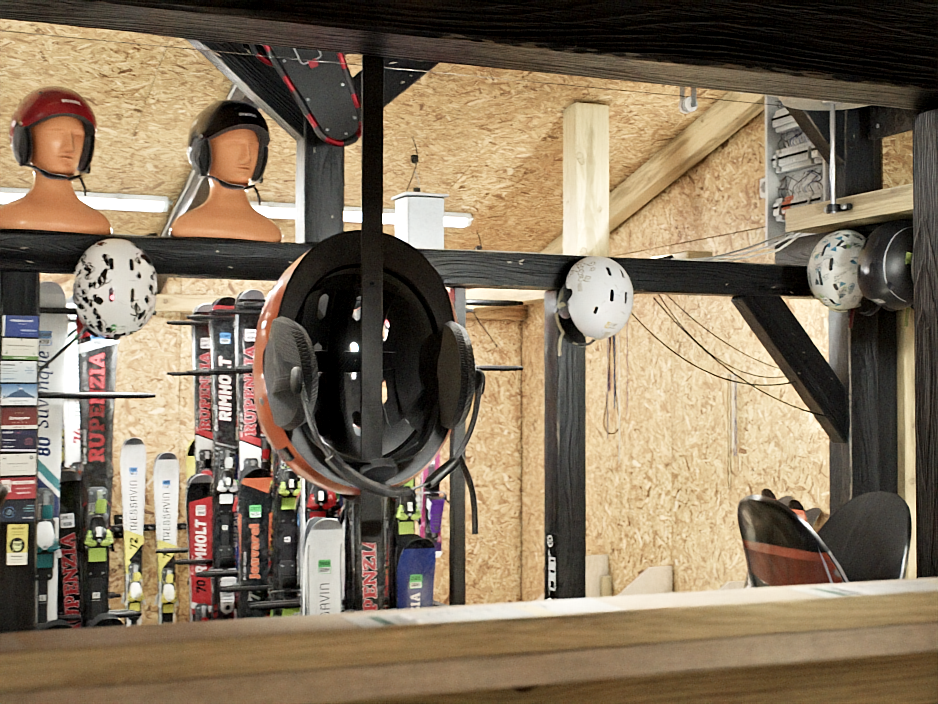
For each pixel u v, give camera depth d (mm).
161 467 6556
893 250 4095
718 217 5676
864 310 4724
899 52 1493
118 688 568
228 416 5435
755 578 997
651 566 6133
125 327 3693
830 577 905
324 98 3926
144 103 5053
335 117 3934
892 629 716
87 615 3985
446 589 7229
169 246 3850
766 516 939
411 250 1398
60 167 3702
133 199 5810
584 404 4321
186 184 5724
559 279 4302
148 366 6683
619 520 6408
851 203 4284
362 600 4092
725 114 5454
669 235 6031
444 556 7230
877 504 978
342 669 605
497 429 7366
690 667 670
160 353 6707
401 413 1456
